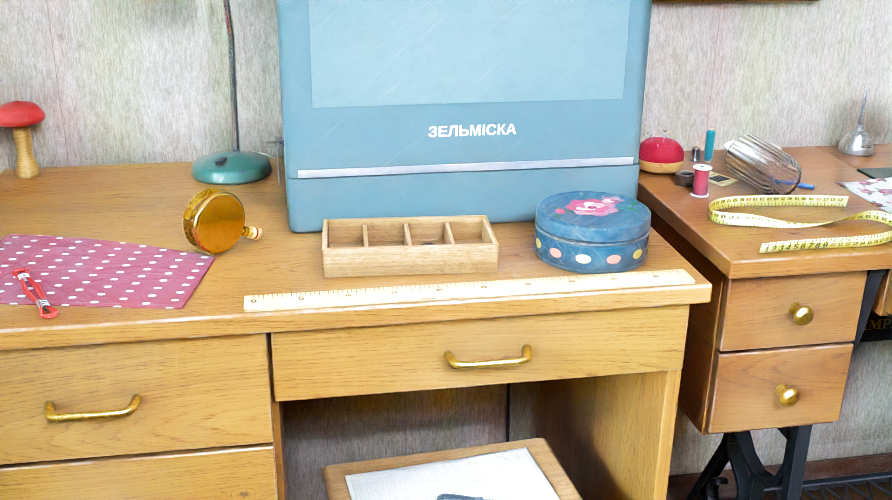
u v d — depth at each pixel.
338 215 1.213
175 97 1.495
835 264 1.177
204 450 1.074
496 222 1.256
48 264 1.116
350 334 1.046
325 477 1.282
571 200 1.173
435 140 1.199
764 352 1.238
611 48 1.193
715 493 1.756
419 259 1.094
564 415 1.604
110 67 1.461
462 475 1.282
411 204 1.225
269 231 1.225
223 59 1.486
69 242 1.180
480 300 1.044
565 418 1.599
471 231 1.189
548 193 1.252
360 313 1.023
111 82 1.470
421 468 1.295
